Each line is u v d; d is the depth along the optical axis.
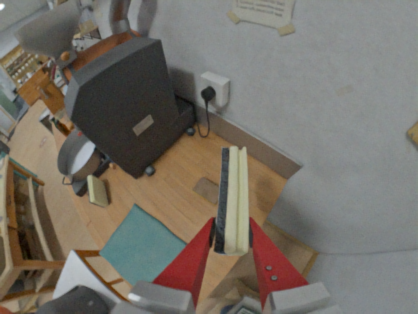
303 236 0.881
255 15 0.220
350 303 0.283
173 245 0.409
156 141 0.510
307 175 0.458
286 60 0.258
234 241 0.101
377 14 0.072
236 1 0.214
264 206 0.481
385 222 0.275
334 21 0.138
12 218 0.412
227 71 0.382
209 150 0.602
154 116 0.437
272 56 0.272
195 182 0.531
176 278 0.051
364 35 0.115
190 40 0.369
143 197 0.496
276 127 0.414
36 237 0.623
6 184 0.503
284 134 0.411
